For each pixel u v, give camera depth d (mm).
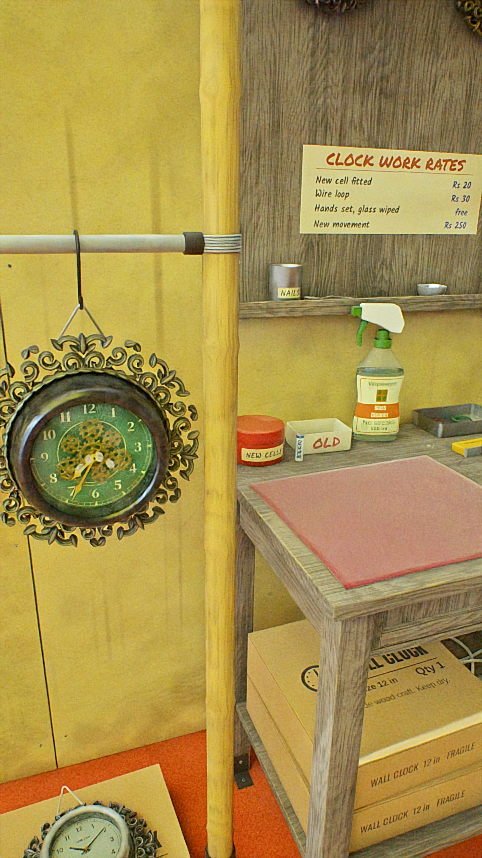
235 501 851
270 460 1054
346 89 1062
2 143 924
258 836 1208
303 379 1236
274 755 1118
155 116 985
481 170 1204
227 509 838
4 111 912
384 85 1082
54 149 951
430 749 969
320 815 861
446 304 1190
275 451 1054
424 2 1058
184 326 1116
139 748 1404
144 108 975
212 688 945
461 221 1226
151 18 937
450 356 1343
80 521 755
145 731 1396
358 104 1078
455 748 994
